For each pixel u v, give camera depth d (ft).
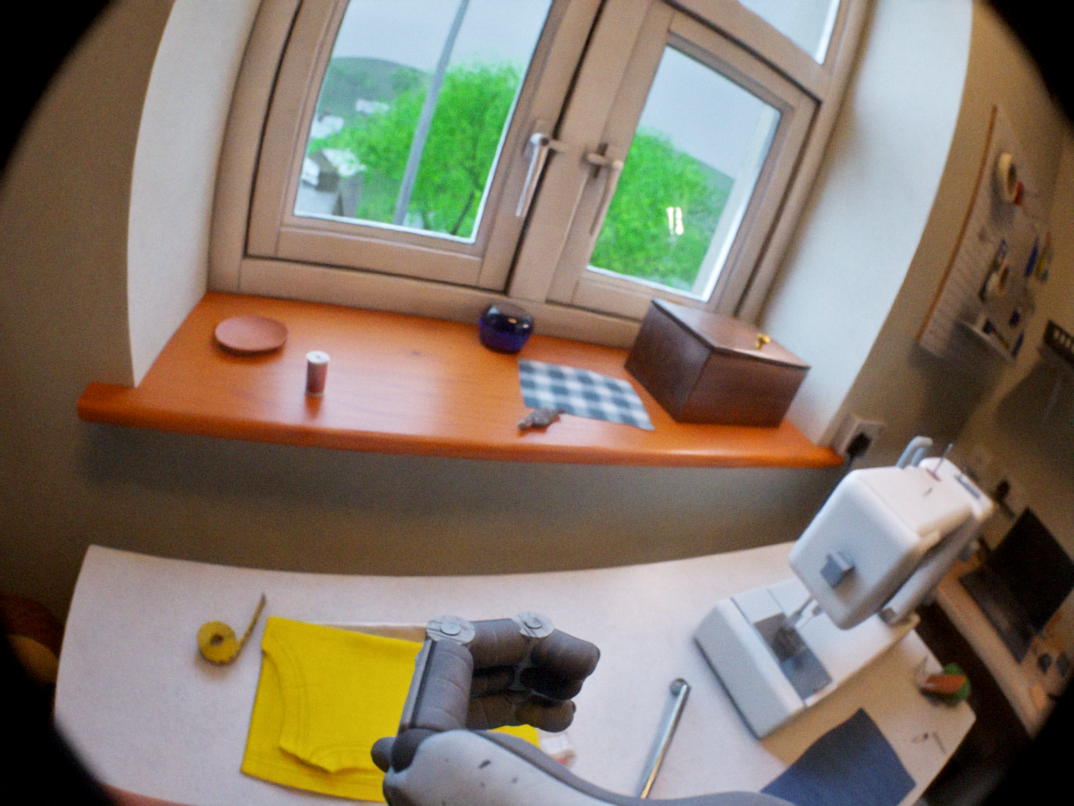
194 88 1.160
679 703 1.339
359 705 1.091
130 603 1.015
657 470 2.389
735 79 2.407
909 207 2.188
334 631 1.260
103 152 0.853
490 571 2.422
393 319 2.452
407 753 0.232
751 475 2.725
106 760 0.539
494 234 2.519
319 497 1.827
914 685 1.644
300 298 2.294
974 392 3.661
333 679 1.129
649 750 1.247
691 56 2.275
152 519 1.590
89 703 0.648
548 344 2.807
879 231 2.411
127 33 0.661
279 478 1.715
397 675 1.222
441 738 0.231
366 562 2.114
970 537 1.416
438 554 2.228
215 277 2.053
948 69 1.679
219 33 1.136
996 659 1.895
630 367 2.812
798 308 3.035
